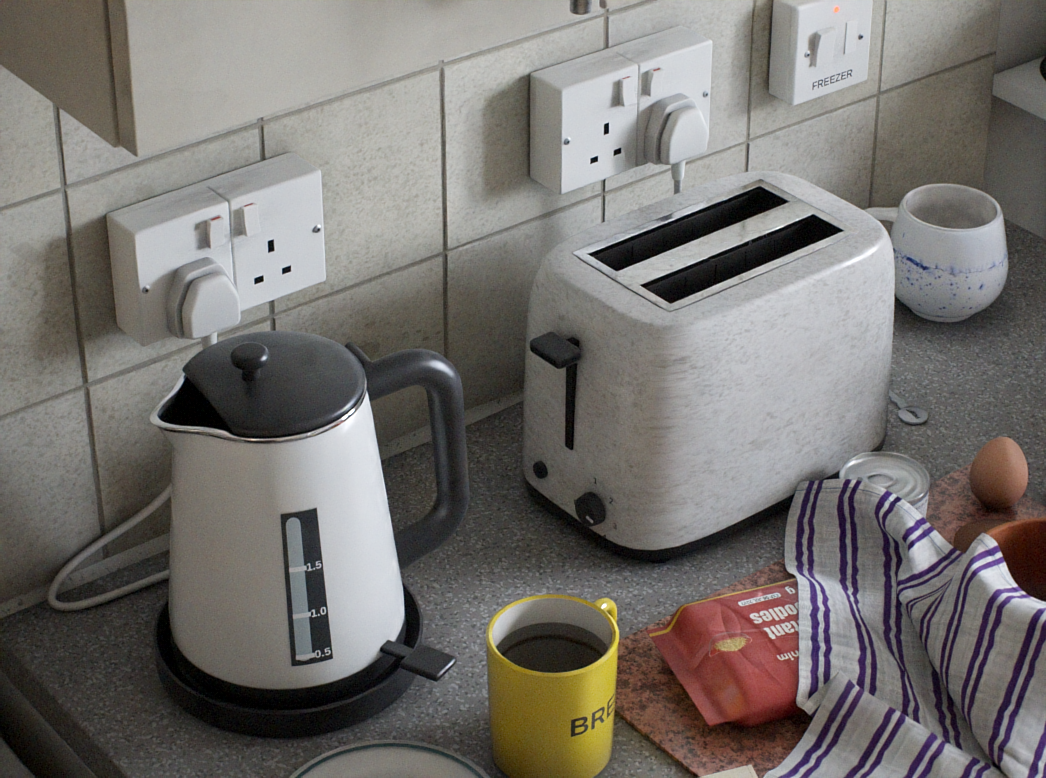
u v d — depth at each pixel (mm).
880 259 1670
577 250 1654
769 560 1665
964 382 1864
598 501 1644
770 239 1682
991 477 1682
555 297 1624
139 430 1621
